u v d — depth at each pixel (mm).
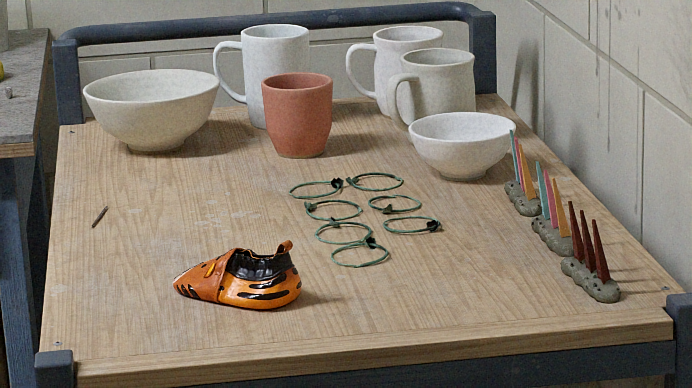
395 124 1941
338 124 1951
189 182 1752
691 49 1515
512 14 2210
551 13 2007
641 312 1356
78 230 1614
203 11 2791
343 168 1779
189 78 1927
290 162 1808
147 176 1779
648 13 1631
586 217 1592
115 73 2801
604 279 1391
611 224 1569
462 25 2548
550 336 1327
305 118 1794
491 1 2331
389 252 1519
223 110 2034
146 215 1651
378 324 1354
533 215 1599
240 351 1311
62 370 1274
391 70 1933
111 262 1522
